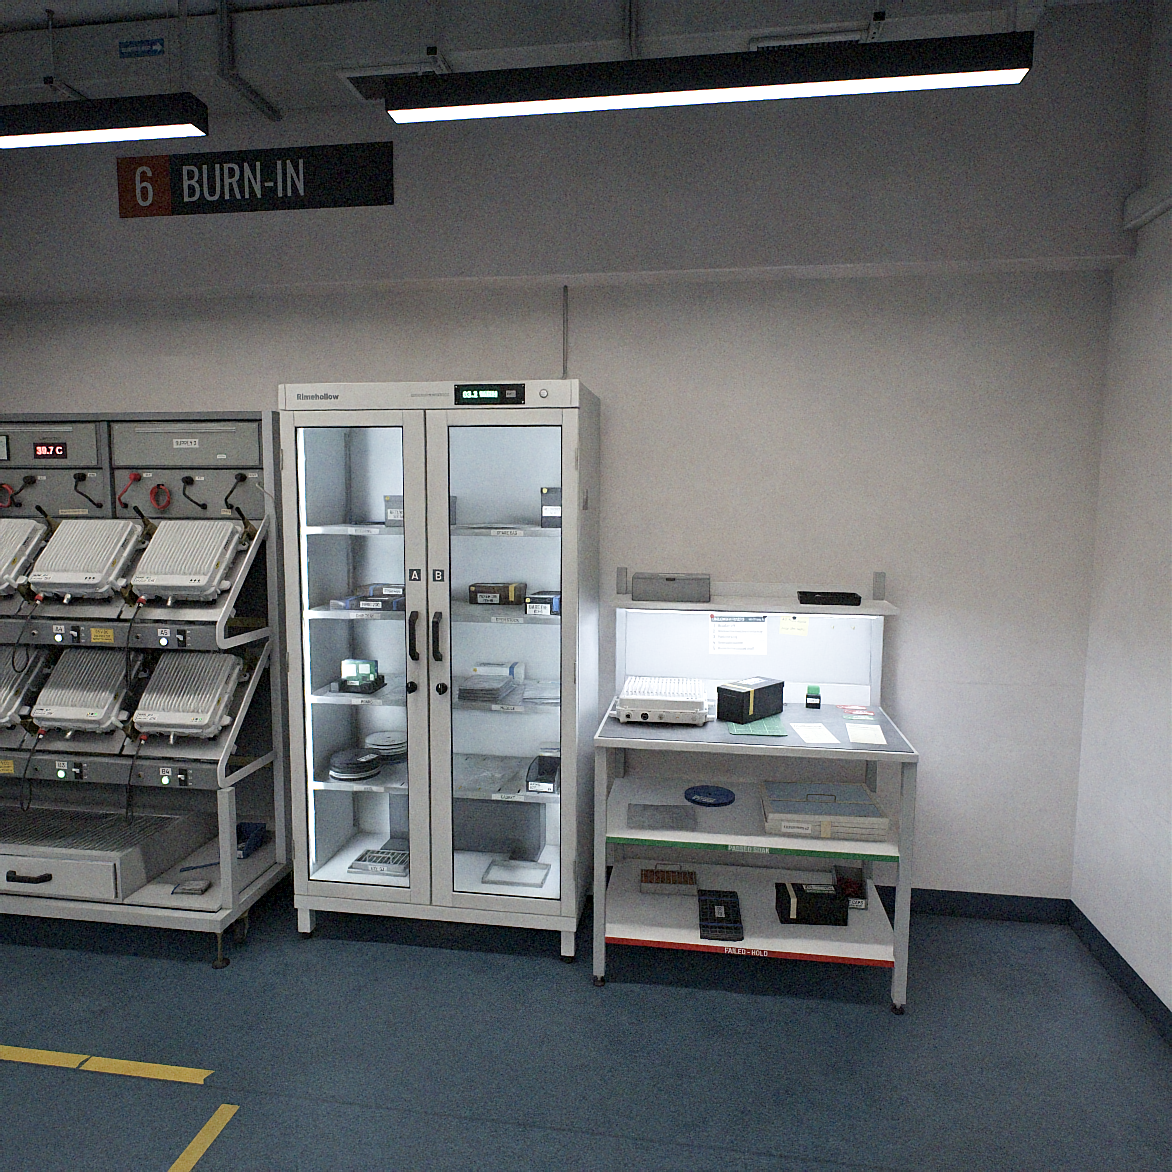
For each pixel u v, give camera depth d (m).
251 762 3.087
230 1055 2.268
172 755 2.761
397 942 2.849
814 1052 2.295
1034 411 2.844
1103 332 2.788
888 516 2.950
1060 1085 2.172
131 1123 2.020
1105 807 2.741
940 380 2.879
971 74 1.715
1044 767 2.954
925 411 2.897
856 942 2.554
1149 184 2.445
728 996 2.552
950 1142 1.977
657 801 2.842
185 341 3.285
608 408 3.061
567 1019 2.434
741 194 2.776
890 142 2.691
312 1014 2.450
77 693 2.830
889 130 2.688
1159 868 2.407
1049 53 2.597
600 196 2.845
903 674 2.996
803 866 3.120
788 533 3.008
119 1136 1.979
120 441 3.025
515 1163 1.906
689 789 2.925
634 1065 2.238
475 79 1.853
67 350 3.365
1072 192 2.626
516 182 2.883
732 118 2.756
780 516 3.006
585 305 3.037
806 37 2.381
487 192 2.901
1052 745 2.943
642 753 3.170
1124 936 2.599
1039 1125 2.032
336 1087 2.148
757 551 3.031
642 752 3.170
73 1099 2.099
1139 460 2.569
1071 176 2.622
